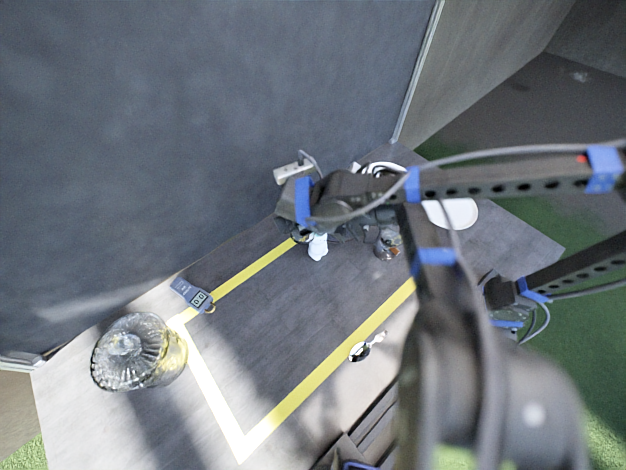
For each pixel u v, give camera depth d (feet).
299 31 1.876
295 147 2.660
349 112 2.872
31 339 2.073
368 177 1.338
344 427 1.993
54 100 1.270
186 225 2.369
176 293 2.587
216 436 1.956
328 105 2.593
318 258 2.729
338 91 2.552
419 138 7.472
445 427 0.463
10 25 1.041
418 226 1.091
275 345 2.322
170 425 1.991
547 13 8.560
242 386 2.142
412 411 0.518
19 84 1.161
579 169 0.979
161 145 1.761
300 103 2.326
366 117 3.151
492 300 1.882
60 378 2.161
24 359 2.127
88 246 1.883
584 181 1.021
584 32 10.453
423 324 0.632
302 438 1.953
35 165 1.388
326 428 1.989
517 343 2.130
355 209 1.392
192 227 2.435
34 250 1.651
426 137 7.852
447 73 6.019
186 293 2.499
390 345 2.328
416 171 1.260
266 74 1.930
